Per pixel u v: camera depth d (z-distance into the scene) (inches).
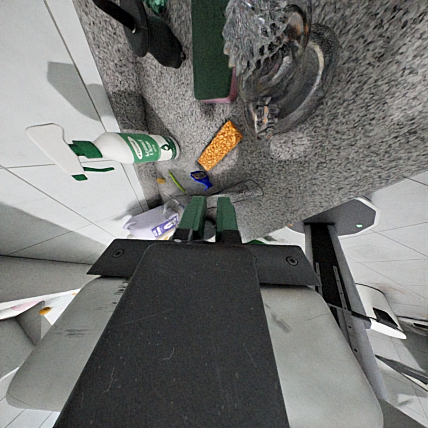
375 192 27.68
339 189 6.97
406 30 3.51
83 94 8.04
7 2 4.95
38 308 20.99
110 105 9.36
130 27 4.98
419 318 44.75
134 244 2.00
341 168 6.30
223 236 2.35
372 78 4.25
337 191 7.09
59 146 6.19
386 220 30.11
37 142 5.64
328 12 3.90
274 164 7.93
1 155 7.54
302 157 6.87
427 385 34.49
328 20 3.99
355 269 45.14
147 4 5.53
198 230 2.66
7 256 12.12
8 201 9.28
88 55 7.12
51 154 6.09
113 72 7.79
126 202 18.56
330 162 6.37
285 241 55.29
